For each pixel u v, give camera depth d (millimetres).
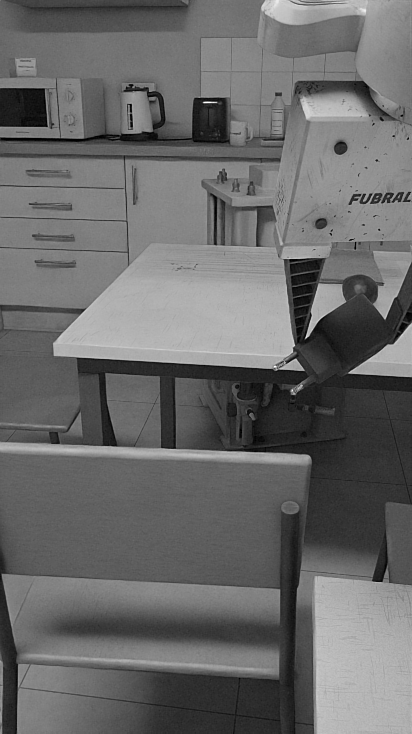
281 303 1356
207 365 1151
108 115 3407
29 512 745
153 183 2936
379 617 555
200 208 2949
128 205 2989
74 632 920
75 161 2947
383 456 2237
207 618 946
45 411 1543
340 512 1942
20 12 3277
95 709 1326
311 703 1341
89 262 3121
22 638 910
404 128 301
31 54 3346
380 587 588
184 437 2353
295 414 2356
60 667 1421
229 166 2861
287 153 330
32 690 1367
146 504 726
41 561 787
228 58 3219
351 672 503
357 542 1815
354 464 2189
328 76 3187
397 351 1113
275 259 1700
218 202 2246
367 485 2074
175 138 3260
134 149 2851
